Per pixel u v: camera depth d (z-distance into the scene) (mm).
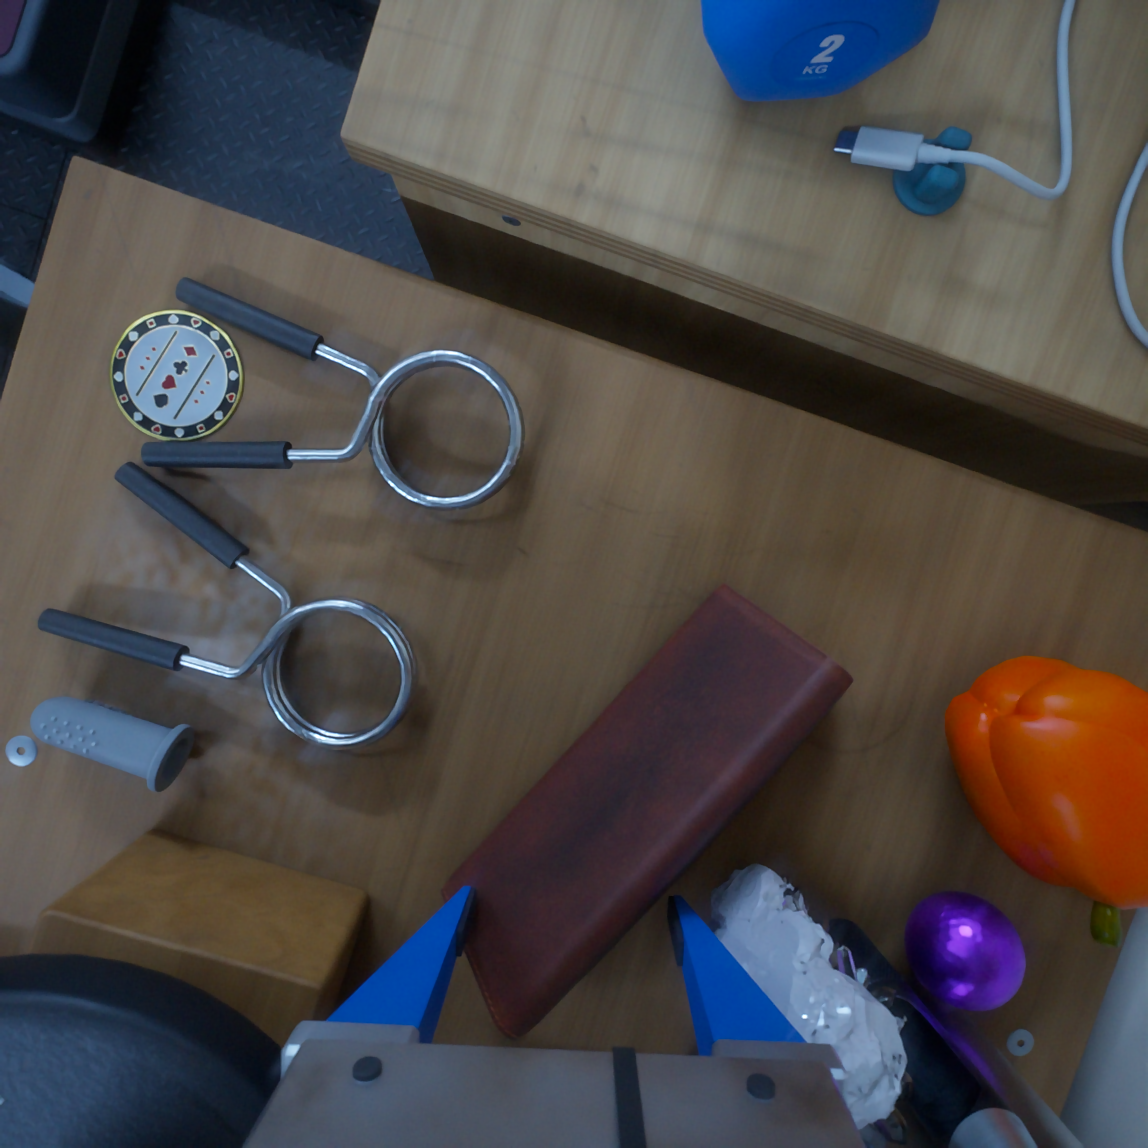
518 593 299
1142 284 284
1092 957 322
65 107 975
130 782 295
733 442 300
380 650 297
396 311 289
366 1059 161
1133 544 311
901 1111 254
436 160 267
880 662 309
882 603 307
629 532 300
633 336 400
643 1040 313
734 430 299
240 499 291
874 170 276
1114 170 281
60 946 233
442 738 301
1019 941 284
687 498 300
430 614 297
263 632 294
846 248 277
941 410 355
